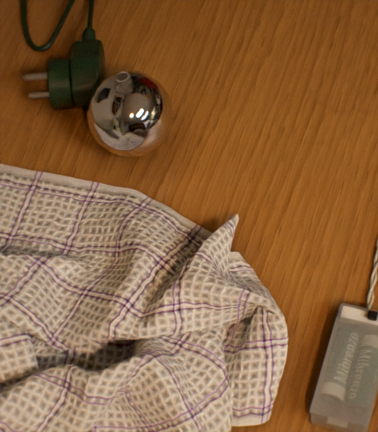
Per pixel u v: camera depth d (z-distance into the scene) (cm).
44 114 86.6
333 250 78.7
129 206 80.3
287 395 73.4
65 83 83.9
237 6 90.9
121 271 75.9
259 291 73.2
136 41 89.7
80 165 83.9
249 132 84.4
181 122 85.3
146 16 91.0
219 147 83.9
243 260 78.3
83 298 75.8
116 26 90.7
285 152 83.2
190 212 81.1
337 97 85.5
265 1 90.9
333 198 80.9
